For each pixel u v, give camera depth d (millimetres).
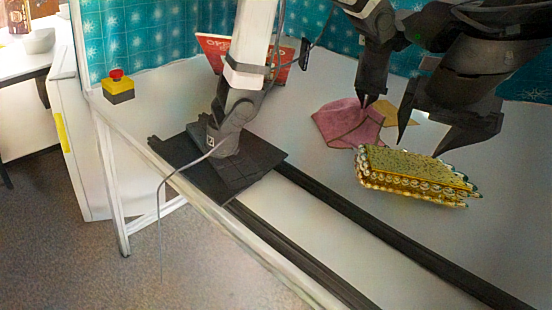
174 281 1149
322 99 746
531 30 251
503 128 565
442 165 399
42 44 1635
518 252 323
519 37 255
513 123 583
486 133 294
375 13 367
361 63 514
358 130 559
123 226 1147
